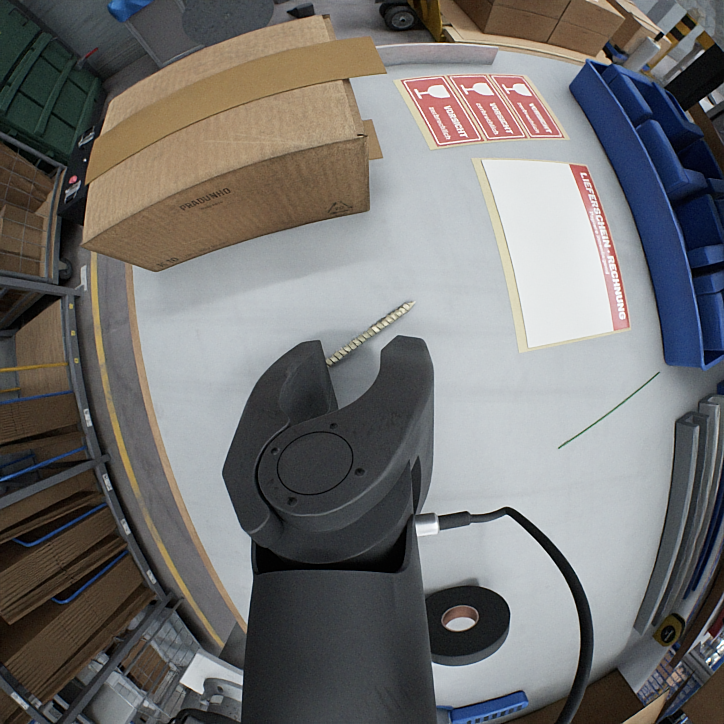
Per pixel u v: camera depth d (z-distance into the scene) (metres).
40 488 0.671
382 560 0.099
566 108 0.226
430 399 0.129
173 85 0.137
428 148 0.235
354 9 1.008
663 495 0.242
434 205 0.238
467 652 0.165
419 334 0.243
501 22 0.761
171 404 0.251
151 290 0.247
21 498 0.558
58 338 1.019
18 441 1.004
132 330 0.249
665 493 0.242
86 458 1.040
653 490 0.243
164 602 1.076
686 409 0.237
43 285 0.850
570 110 0.226
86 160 0.807
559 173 0.230
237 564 0.257
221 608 1.170
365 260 0.241
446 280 0.240
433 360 0.243
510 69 0.226
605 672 0.260
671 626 0.222
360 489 0.092
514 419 0.244
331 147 0.142
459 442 0.246
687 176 0.150
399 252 0.240
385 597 0.075
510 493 0.247
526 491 0.246
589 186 0.230
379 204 0.239
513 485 0.246
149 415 0.252
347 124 0.137
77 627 0.517
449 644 0.179
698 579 0.213
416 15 0.891
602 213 0.231
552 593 0.251
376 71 0.134
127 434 1.138
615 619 0.252
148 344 0.249
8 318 0.937
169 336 0.248
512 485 0.246
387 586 0.079
